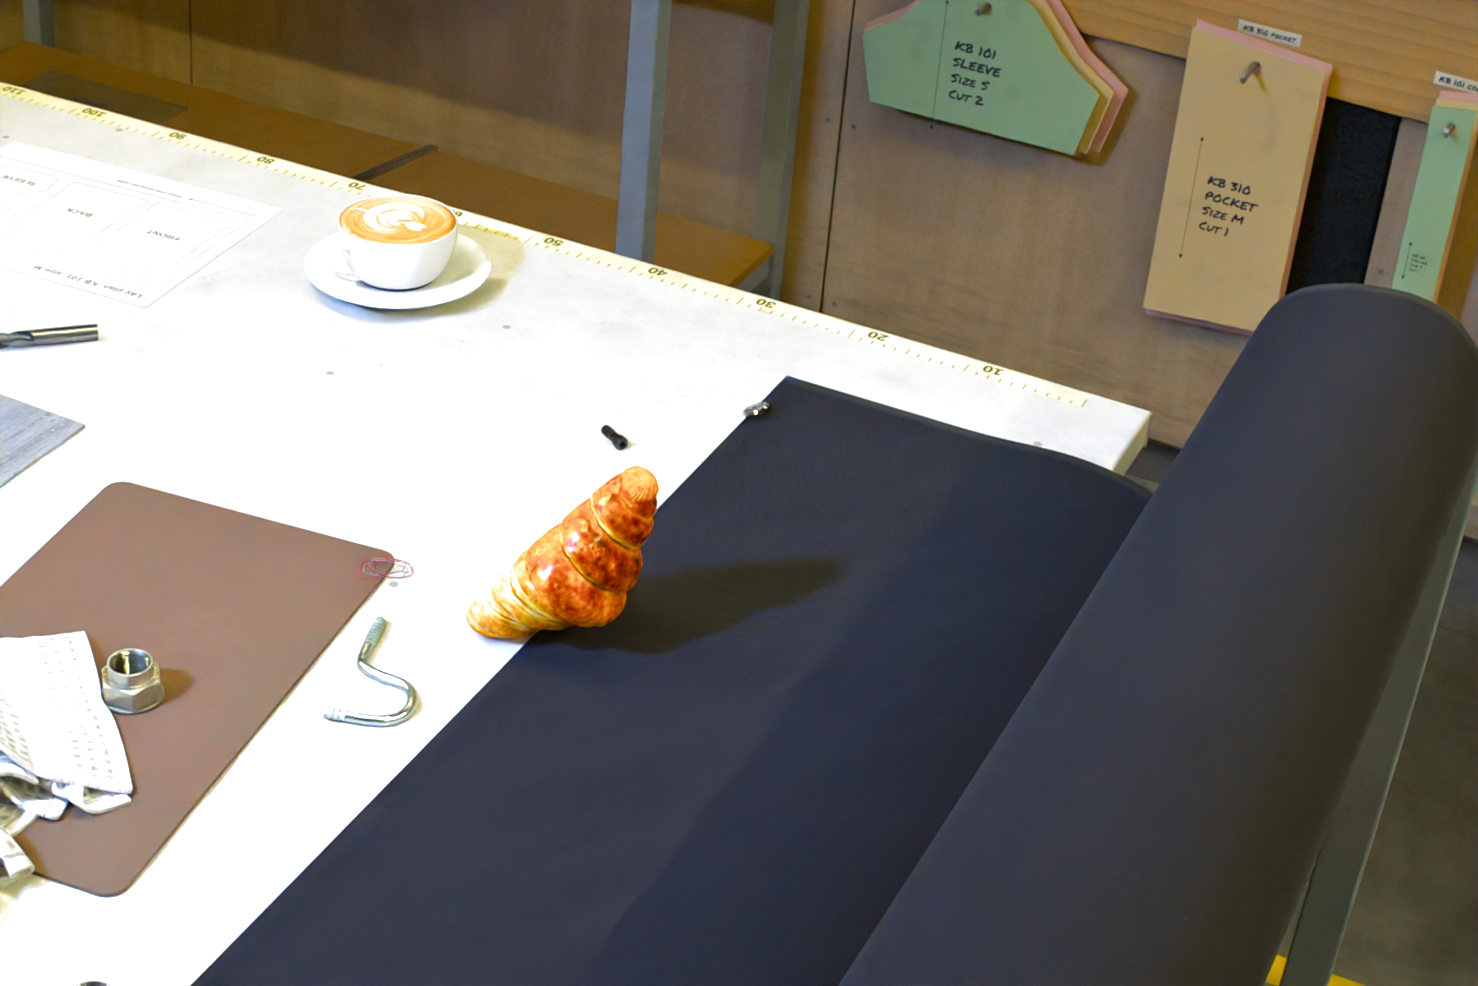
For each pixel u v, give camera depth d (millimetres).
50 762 1347
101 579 1535
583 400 1785
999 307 3569
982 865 1066
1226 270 3284
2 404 1712
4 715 1369
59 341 1795
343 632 1513
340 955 1263
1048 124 3266
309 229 1995
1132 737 1139
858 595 1590
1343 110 3179
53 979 1229
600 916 1305
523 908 1307
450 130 3873
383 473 1677
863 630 1553
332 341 1834
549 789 1396
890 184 3555
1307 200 3265
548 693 1475
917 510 1686
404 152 3775
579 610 1461
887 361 1872
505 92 3789
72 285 1881
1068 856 1061
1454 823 2841
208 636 1492
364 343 1835
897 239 3594
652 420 1767
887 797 1408
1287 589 1260
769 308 1933
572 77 3719
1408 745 2970
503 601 1477
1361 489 1362
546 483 1682
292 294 1894
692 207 3733
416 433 1727
